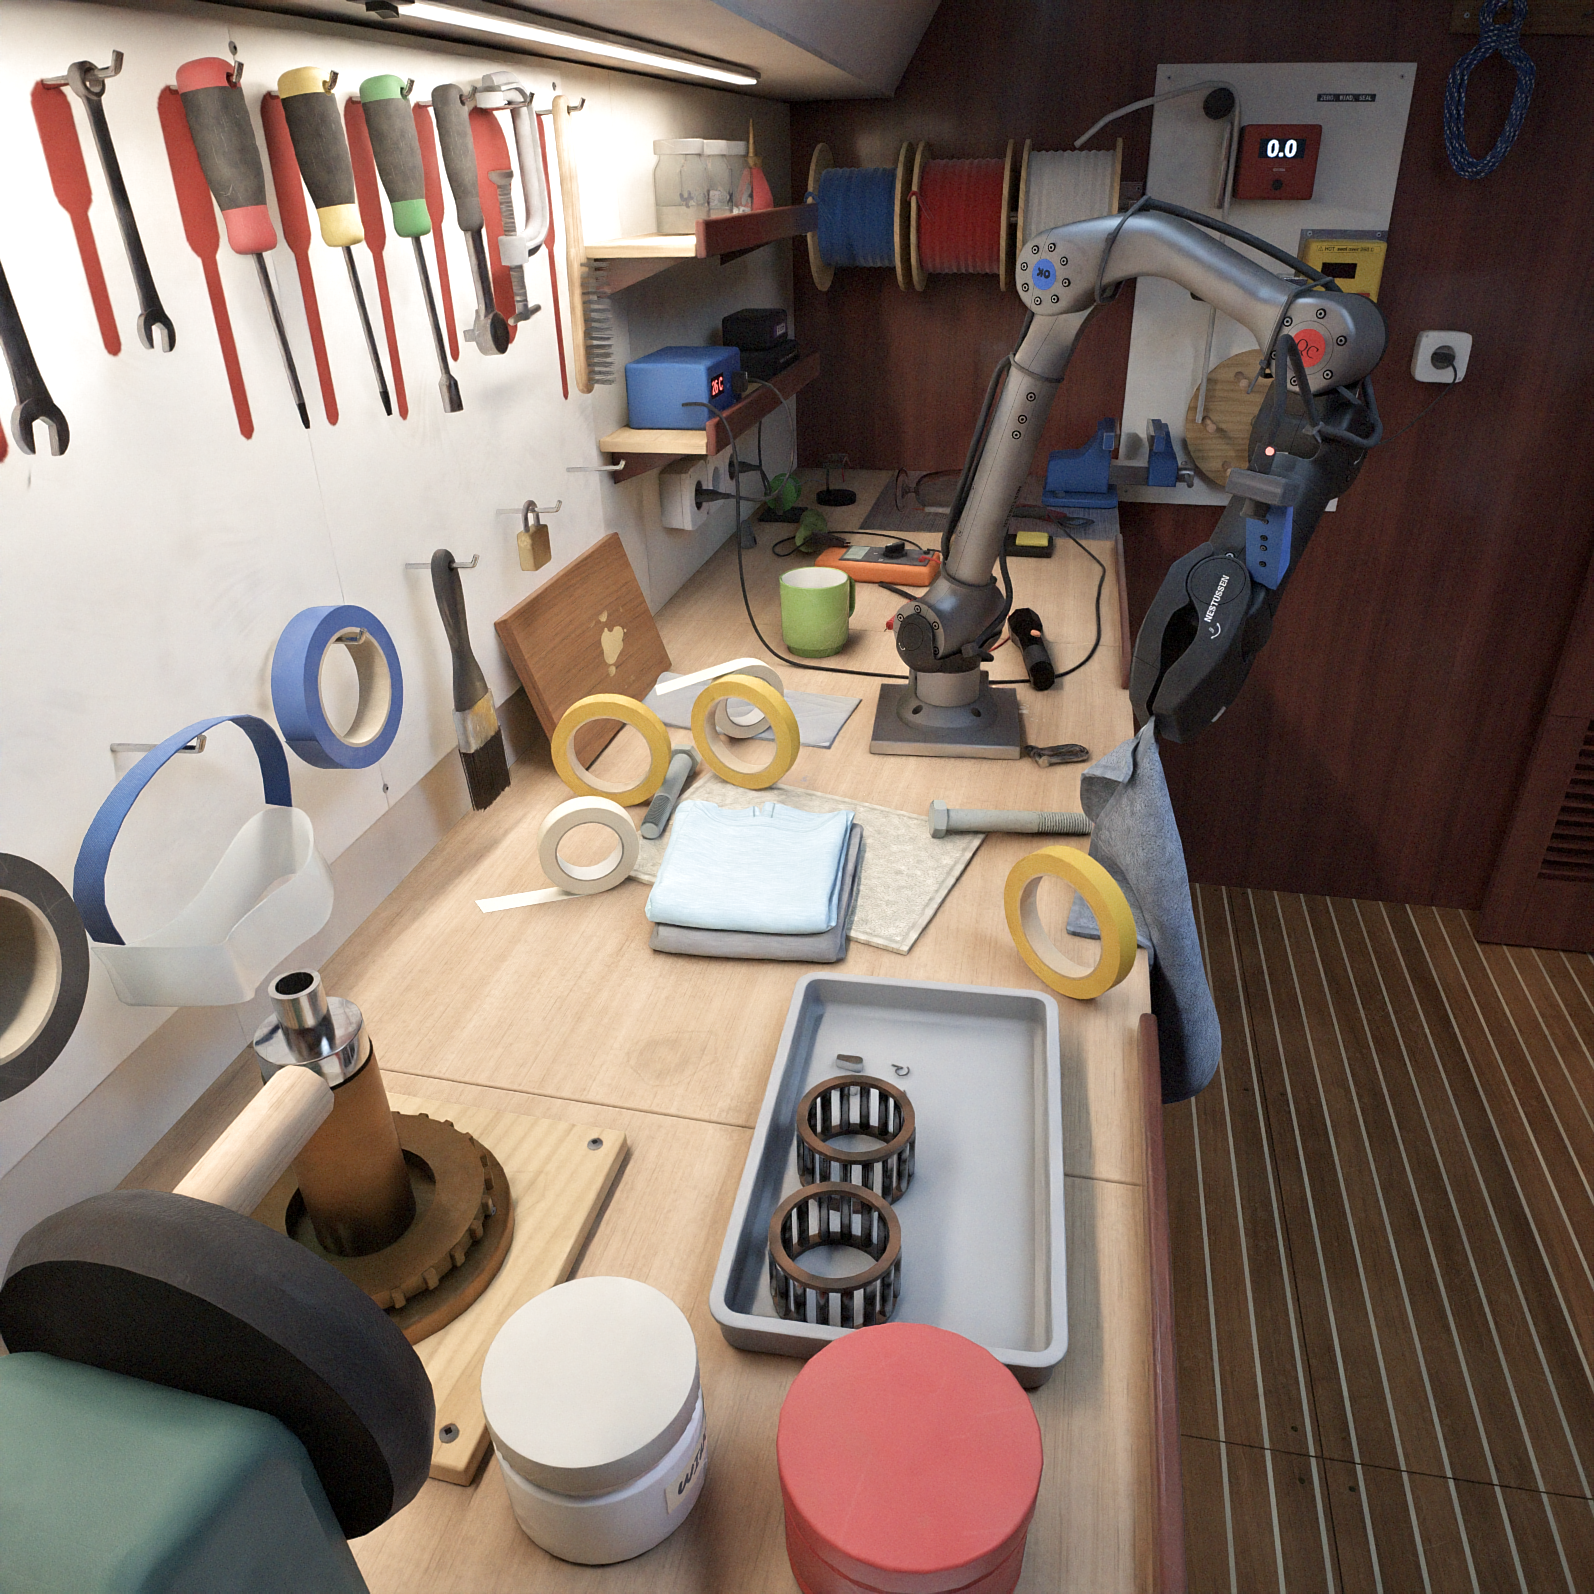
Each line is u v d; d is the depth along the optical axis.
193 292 0.659
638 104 1.315
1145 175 1.898
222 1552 0.270
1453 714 2.219
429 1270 0.575
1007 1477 0.447
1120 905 0.766
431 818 1.019
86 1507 0.260
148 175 0.615
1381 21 1.718
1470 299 1.875
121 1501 0.262
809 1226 0.647
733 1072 0.765
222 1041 0.770
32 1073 0.522
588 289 1.123
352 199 0.726
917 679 1.194
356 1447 0.326
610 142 1.250
